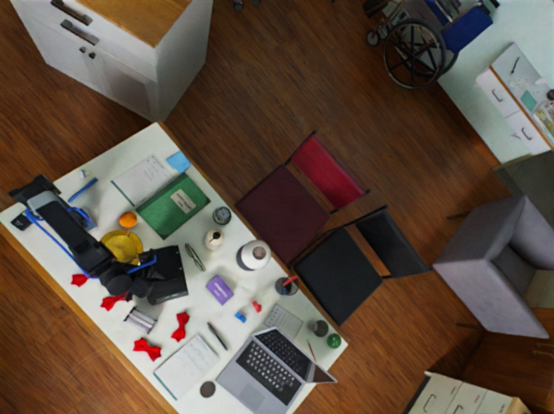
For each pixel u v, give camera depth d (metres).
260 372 1.331
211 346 1.303
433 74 2.962
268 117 2.474
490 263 1.978
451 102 3.095
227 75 2.429
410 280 2.609
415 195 2.818
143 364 1.207
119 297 1.216
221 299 1.342
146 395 1.814
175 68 1.861
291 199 1.848
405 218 2.726
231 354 1.323
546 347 2.204
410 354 2.464
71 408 1.687
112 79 1.858
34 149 1.881
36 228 1.181
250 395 1.299
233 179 2.271
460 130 3.205
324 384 2.183
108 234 1.238
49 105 1.959
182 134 2.211
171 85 1.946
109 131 2.048
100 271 0.818
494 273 1.976
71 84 2.029
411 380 2.419
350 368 2.272
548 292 2.833
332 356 1.471
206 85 2.352
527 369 2.165
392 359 2.402
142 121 2.135
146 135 1.392
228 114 2.363
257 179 2.334
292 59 2.671
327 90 2.729
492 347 2.513
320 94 2.694
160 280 1.007
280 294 1.439
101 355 1.781
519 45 2.451
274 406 1.322
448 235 2.854
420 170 2.901
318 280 1.799
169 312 1.276
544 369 2.086
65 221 0.807
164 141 1.414
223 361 1.307
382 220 1.639
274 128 2.472
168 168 1.395
